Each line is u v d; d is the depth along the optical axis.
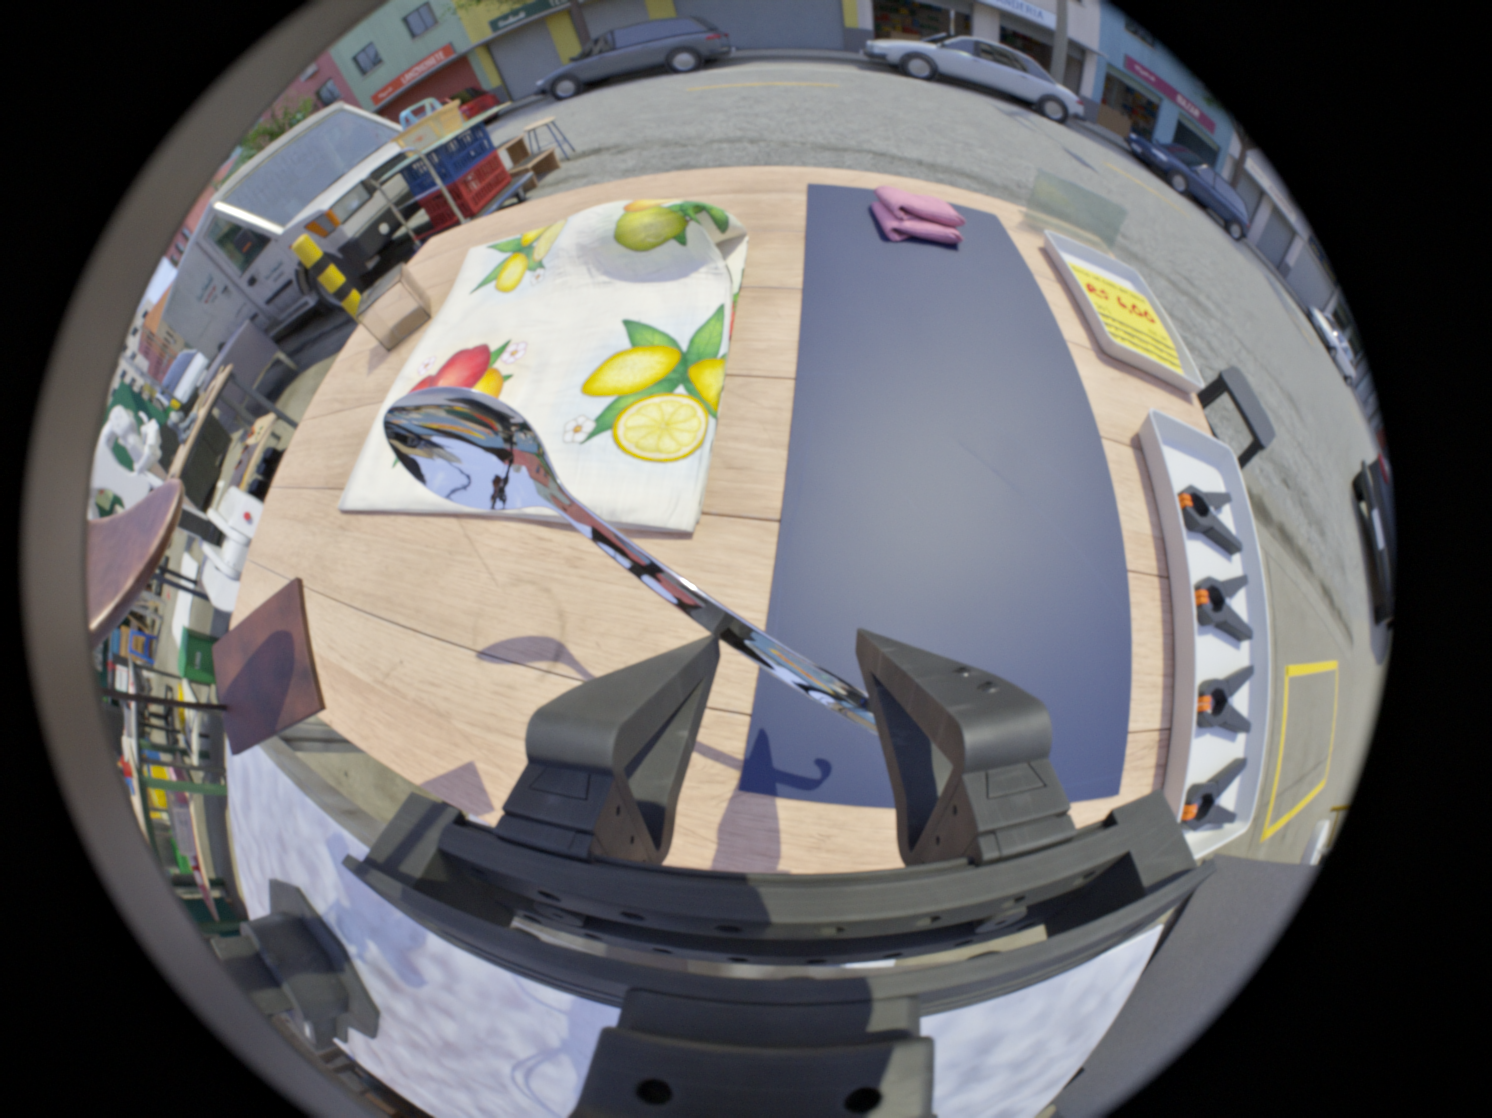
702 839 0.200
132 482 0.502
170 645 1.628
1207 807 0.110
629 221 0.294
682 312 0.305
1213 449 0.187
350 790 0.973
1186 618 0.160
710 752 0.216
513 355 0.339
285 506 0.367
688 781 0.212
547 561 0.269
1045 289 0.289
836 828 0.191
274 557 0.342
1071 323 0.271
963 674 0.080
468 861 0.053
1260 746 0.095
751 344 0.302
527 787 0.068
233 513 1.056
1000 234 0.321
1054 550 0.213
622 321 0.318
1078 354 0.259
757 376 0.292
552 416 0.300
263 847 0.209
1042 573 0.210
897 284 0.303
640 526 0.259
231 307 1.568
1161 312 0.239
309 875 0.197
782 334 0.302
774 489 0.259
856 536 0.238
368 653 0.272
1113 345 0.236
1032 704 0.060
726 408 0.285
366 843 0.212
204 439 1.823
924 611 0.218
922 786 0.086
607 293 0.341
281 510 0.367
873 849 0.183
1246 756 0.108
